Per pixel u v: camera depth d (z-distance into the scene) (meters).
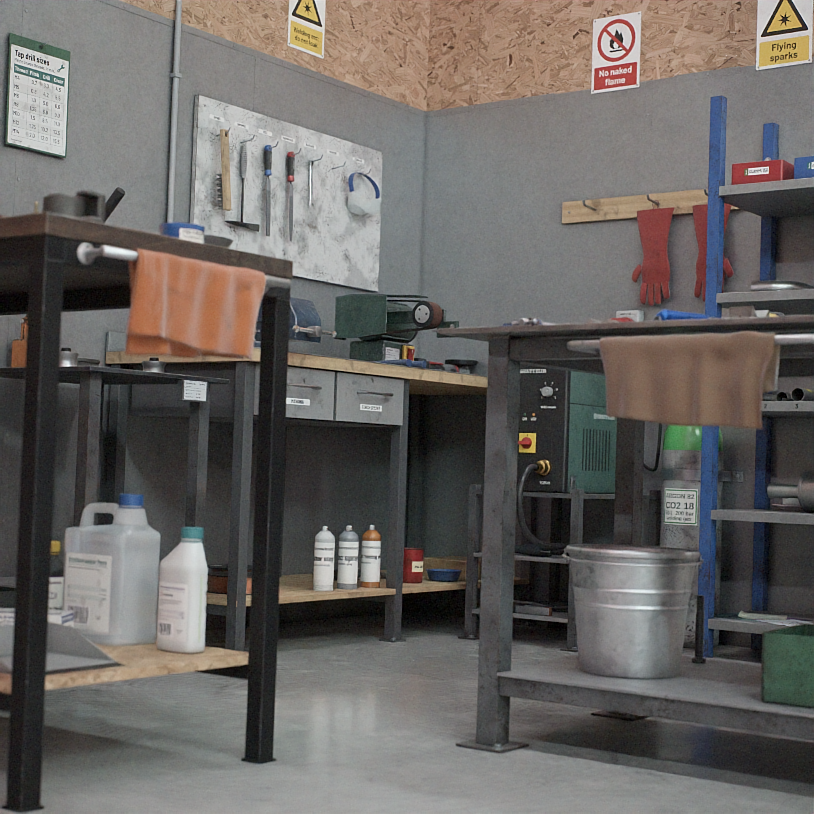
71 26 4.489
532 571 5.493
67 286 3.114
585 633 3.060
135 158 4.699
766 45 5.083
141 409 4.552
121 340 4.632
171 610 2.833
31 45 4.353
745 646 5.015
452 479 5.779
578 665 3.184
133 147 4.692
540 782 2.714
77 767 2.707
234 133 5.031
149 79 4.746
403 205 5.832
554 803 2.545
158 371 4.181
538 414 4.902
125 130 4.664
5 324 4.295
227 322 2.621
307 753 2.911
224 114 4.992
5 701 2.393
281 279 2.751
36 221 2.397
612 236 5.409
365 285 5.607
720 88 5.181
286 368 2.854
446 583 5.120
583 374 4.937
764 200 4.718
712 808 2.548
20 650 2.370
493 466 3.057
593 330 2.875
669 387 2.685
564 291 5.519
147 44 4.739
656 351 2.712
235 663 2.803
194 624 2.814
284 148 5.236
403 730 3.202
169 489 4.821
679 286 5.236
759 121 5.087
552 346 2.993
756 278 5.062
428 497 5.844
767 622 4.552
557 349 2.986
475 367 5.742
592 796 2.611
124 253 2.437
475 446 5.722
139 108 4.712
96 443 3.816
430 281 5.895
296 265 5.289
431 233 5.905
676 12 5.301
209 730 3.123
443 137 5.895
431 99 5.941
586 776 2.781
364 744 3.026
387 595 4.838
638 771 2.845
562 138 5.560
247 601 4.257
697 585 4.914
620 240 5.388
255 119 5.115
